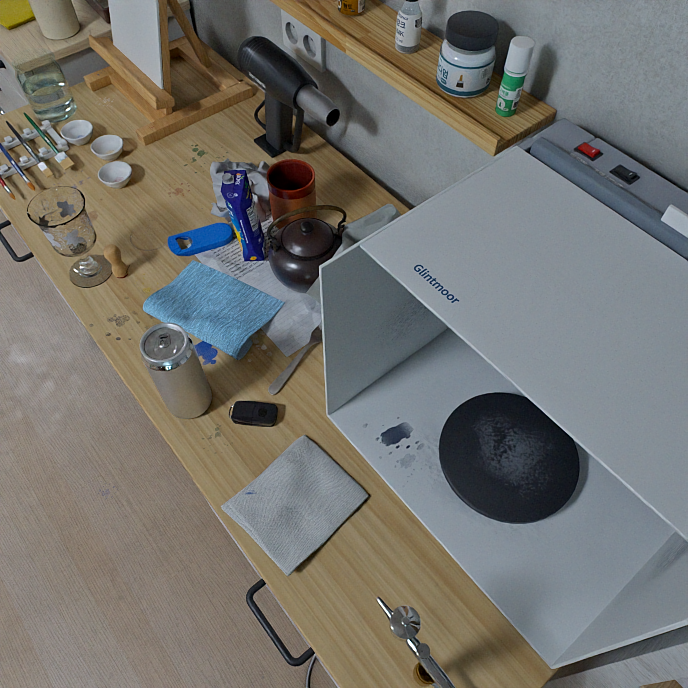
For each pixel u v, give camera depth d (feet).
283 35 3.791
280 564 2.445
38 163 3.750
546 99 2.539
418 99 2.603
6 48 4.195
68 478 5.223
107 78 4.247
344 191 3.695
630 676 2.147
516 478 2.599
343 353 2.487
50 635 4.545
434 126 3.189
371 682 2.251
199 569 4.807
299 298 3.239
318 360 3.027
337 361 2.501
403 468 2.693
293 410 2.873
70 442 5.407
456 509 2.591
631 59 2.160
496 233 2.030
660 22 2.015
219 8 4.334
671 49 2.033
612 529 2.544
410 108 3.264
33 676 4.396
